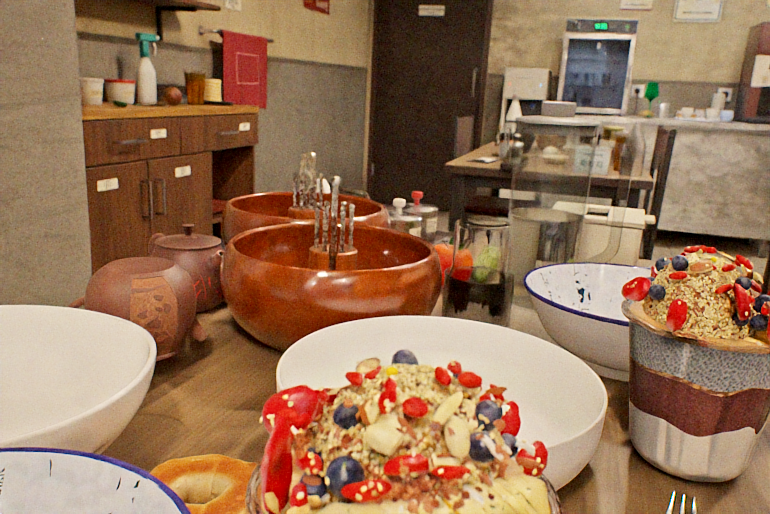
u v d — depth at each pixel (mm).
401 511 215
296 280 601
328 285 599
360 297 604
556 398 552
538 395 566
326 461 243
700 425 448
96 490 325
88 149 2027
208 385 581
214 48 3320
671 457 465
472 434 237
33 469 332
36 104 940
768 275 905
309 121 4498
